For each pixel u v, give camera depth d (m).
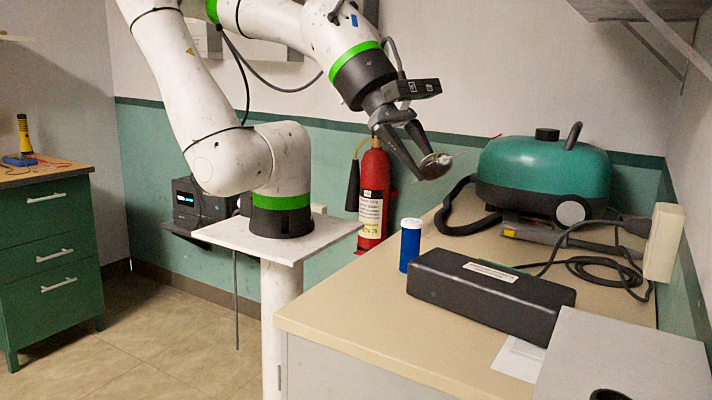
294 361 0.800
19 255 1.849
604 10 1.060
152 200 2.612
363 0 1.604
